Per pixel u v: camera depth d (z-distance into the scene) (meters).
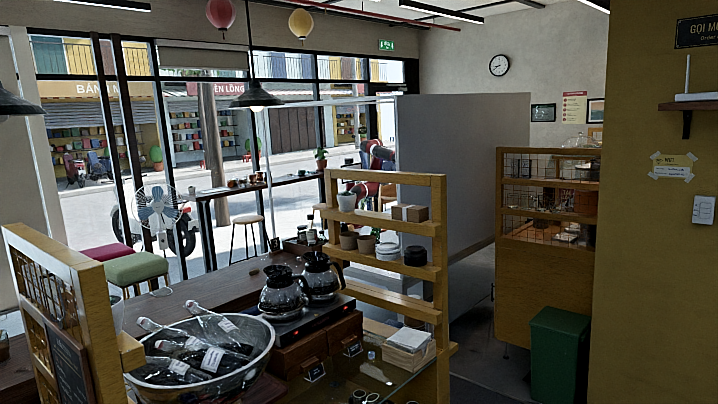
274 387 1.449
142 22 4.150
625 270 2.215
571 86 5.912
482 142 3.244
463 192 3.115
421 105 2.646
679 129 1.964
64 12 3.694
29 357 1.464
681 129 1.959
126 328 1.633
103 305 0.757
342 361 1.960
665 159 2.017
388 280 2.771
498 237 3.021
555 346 2.570
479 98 3.146
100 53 3.880
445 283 1.596
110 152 4.028
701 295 2.025
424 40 7.233
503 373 3.030
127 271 3.237
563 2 5.786
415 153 2.651
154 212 4.013
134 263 3.336
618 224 2.197
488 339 3.477
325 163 5.680
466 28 6.723
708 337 2.038
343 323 1.667
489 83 6.648
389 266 1.676
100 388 0.767
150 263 3.366
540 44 6.069
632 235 2.165
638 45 2.005
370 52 6.488
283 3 5.022
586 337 2.579
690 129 1.938
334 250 1.864
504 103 3.439
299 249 2.349
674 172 2.004
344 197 1.774
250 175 4.790
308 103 2.960
